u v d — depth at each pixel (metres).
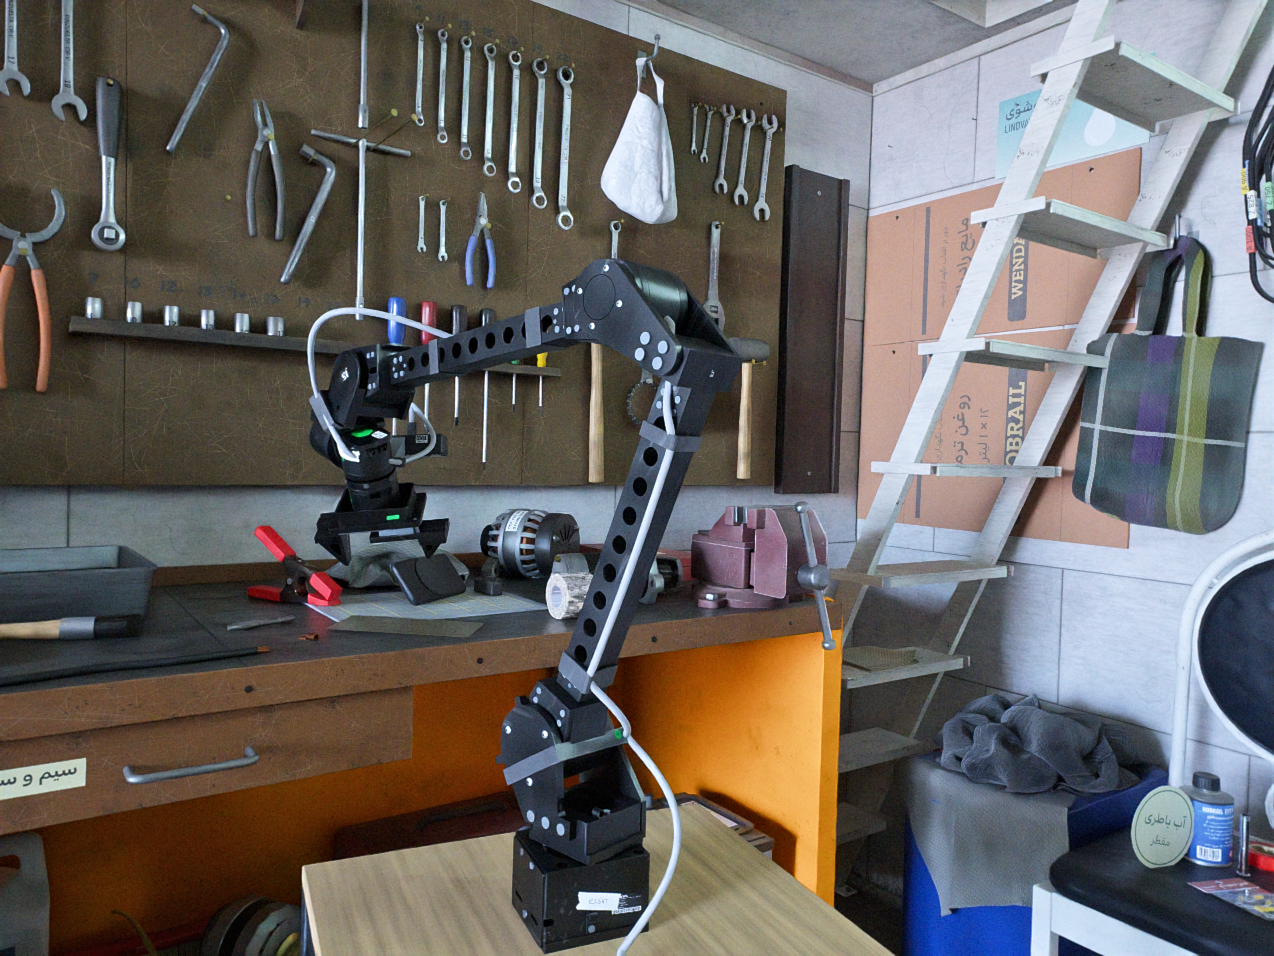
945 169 2.179
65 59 1.309
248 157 1.464
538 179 1.752
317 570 1.299
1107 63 1.441
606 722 0.811
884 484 1.694
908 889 1.696
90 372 1.351
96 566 1.350
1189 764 1.730
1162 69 1.439
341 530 1.057
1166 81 1.504
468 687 1.748
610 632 0.751
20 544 1.341
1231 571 1.558
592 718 0.796
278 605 1.293
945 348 1.584
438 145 1.647
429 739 1.706
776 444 2.205
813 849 1.504
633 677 1.929
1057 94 1.428
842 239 2.275
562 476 1.824
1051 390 1.845
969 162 2.126
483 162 1.699
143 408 1.392
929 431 1.623
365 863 0.896
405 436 1.162
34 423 1.314
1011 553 2.029
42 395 1.318
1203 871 1.359
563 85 1.771
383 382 0.982
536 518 1.601
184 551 1.466
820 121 2.256
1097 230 1.627
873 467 1.710
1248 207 1.543
